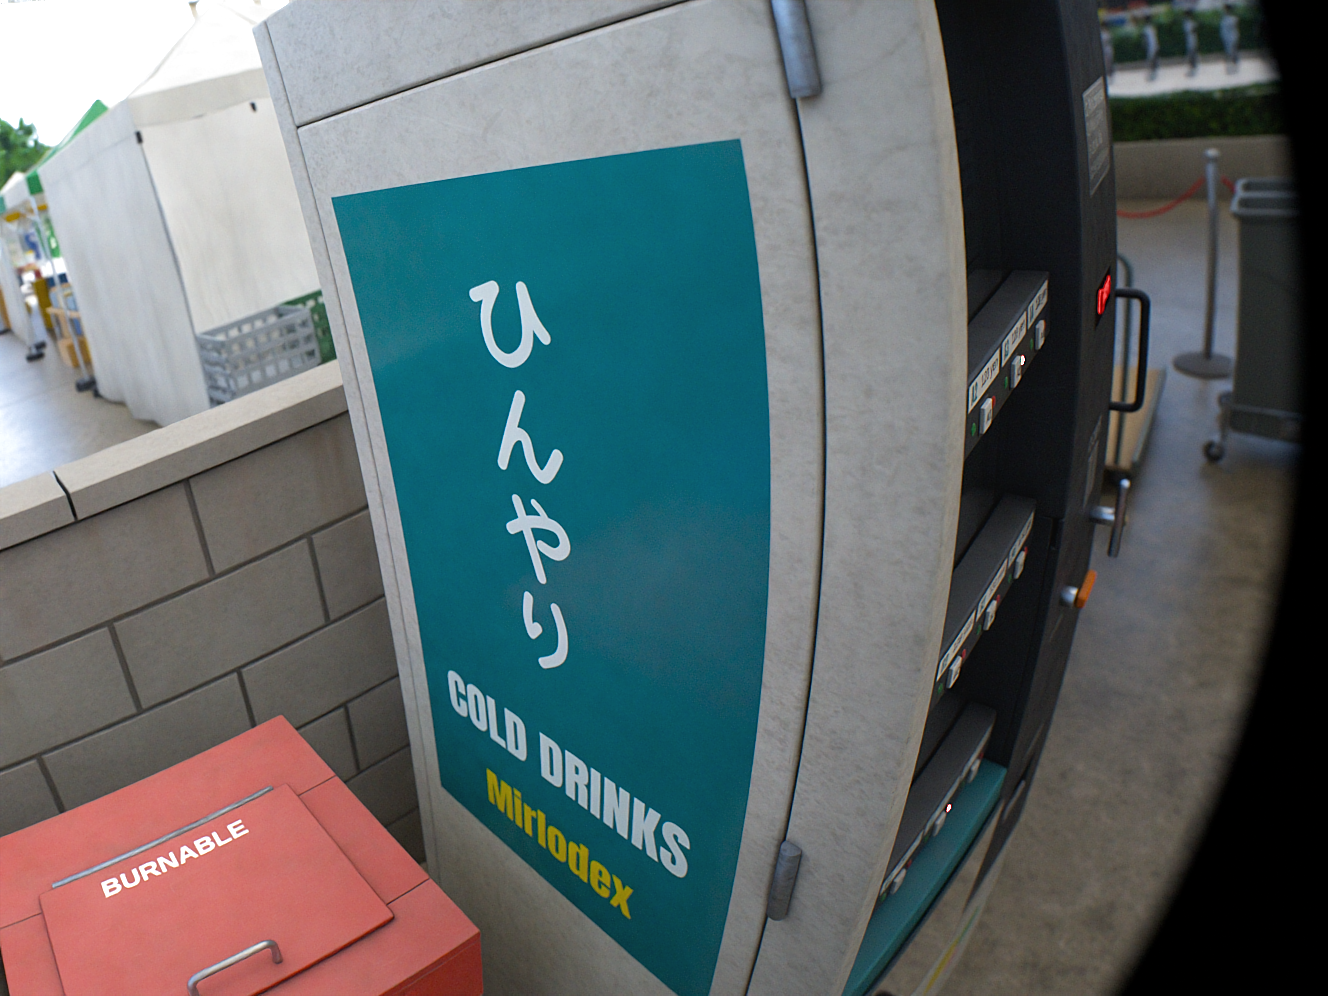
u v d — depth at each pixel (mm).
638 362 500
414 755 1060
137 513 1228
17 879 814
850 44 286
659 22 396
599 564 592
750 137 363
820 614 383
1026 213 431
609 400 538
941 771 492
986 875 580
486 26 540
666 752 545
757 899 451
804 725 406
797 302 363
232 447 1247
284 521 1306
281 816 796
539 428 629
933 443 293
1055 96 379
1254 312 956
